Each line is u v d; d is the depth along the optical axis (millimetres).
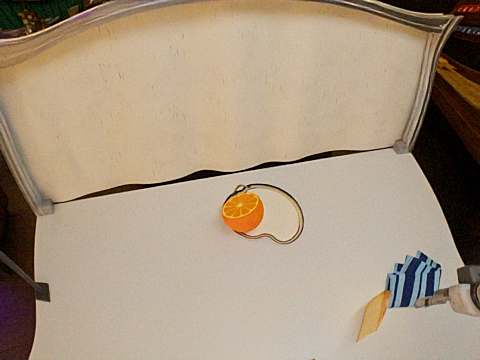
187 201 825
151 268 696
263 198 822
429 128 2248
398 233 742
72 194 814
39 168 704
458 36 1535
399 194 830
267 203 811
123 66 578
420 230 740
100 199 828
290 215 785
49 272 659
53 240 729
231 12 533
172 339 580
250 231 756
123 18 488
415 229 744
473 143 1160
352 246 727
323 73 704
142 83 623
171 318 615
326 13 565
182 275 686
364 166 905
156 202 823
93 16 412
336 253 716
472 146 1172
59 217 782
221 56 613
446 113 1381
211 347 571
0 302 1207
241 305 639
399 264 673
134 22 505
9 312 1174
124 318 605
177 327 601
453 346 498
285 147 875
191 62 625
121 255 715
